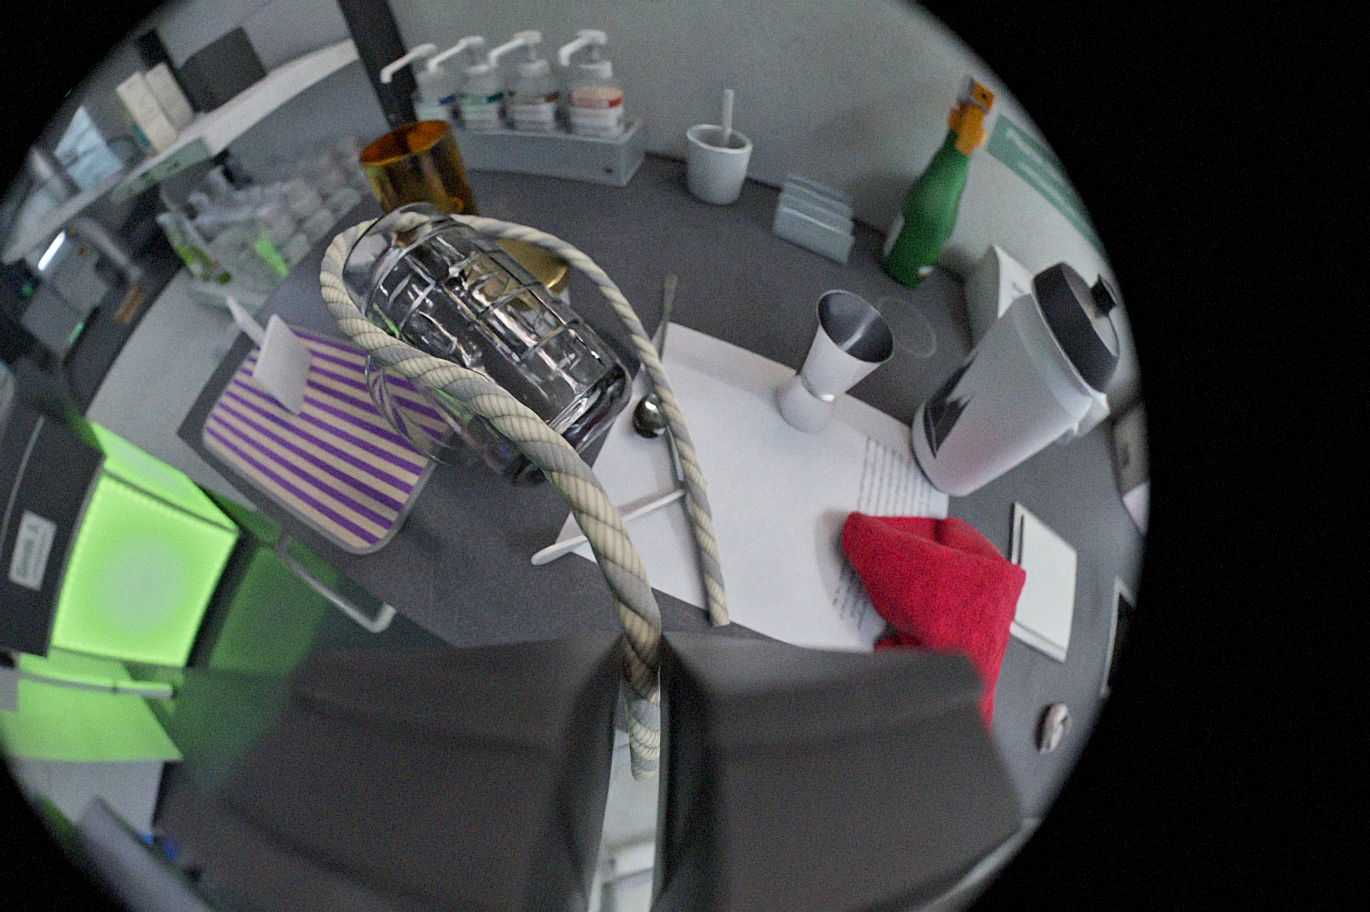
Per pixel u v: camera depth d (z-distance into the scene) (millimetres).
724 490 232
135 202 633
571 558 232
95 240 567
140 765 826
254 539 1319
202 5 185
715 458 239
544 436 114
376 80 335
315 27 281
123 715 948
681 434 230
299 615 1196
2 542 408
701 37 216
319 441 282
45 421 506
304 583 1233
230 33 212
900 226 231
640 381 264
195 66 216
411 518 254
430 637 1124
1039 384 98
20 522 467
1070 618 130
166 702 1122
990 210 179
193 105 416
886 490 214
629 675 104
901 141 198
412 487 258
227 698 1115
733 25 190
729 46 213
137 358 706
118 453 916
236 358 341
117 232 633
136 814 754
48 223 339
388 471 264
